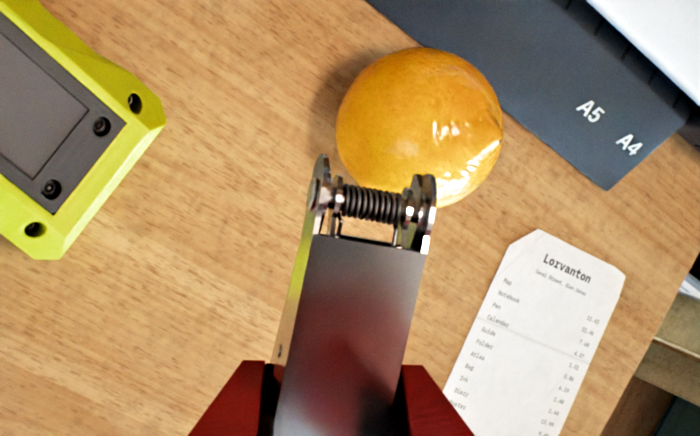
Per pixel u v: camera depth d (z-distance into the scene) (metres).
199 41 0.473
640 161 0.582
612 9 0.501
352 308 0.170
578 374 0.616
